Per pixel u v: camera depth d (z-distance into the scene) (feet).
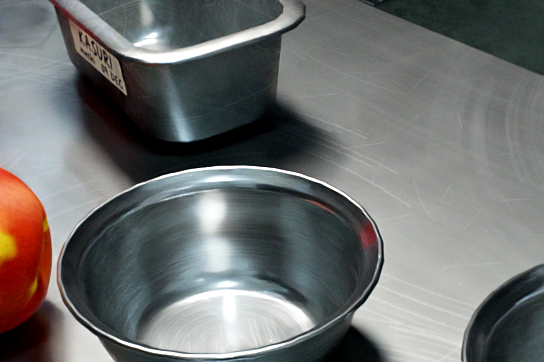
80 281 1.490
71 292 1.451
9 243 1.507
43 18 2.529
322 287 1.623
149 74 1.921
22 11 2.566
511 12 9.394
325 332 1.359
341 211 1.577
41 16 2.538
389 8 9.582
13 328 1.649
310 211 1.622
